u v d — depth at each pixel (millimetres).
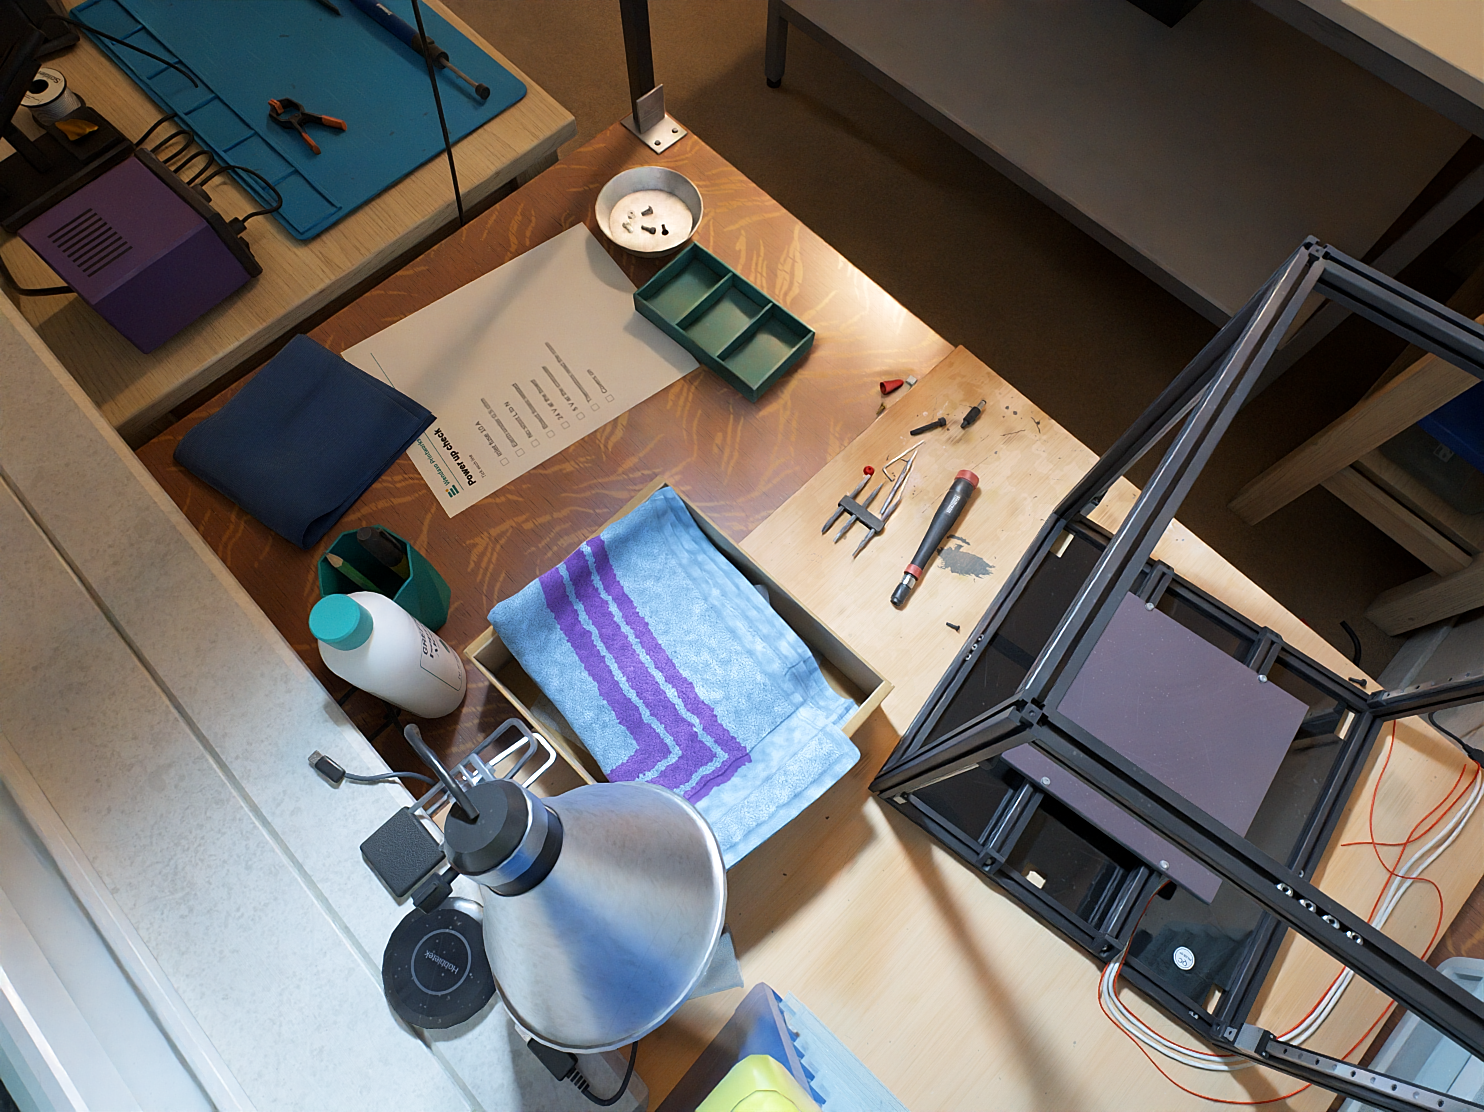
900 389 812
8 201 831
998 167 1627
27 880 518
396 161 870
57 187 837
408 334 823
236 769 554
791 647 648
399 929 512
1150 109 1636
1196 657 668
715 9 2031
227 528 750
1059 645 352
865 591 727
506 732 692
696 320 831
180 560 604
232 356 805
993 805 659
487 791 372
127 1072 484
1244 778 636
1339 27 1082
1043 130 1612
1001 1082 601
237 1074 495
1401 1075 606
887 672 703
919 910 639
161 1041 489
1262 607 729
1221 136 1615
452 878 368
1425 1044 614
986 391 799
